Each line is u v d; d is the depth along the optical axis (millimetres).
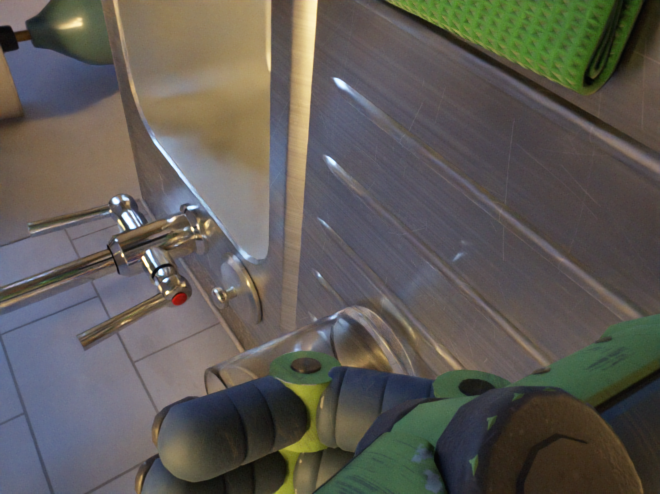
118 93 899
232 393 95
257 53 588
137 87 544
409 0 175
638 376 59
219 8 536
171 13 515
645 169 145
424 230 240
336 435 99
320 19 247
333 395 98
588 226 170
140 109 551
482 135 192
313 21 251
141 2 495
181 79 562
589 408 50
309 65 267
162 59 540
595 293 173
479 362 241
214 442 88
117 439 481
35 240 642
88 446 475
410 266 259
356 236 291
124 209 524
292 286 387
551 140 169
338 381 100
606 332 82
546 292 194
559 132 166
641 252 158
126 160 775
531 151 177
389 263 273
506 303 213
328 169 290
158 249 488
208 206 479
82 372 525
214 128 557
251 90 592
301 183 319
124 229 510
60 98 875
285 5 255
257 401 95
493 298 218
